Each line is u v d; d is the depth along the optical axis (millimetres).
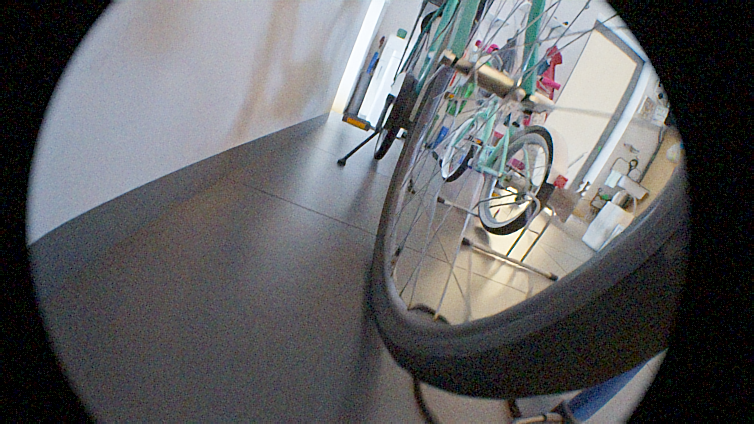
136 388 214
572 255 1354
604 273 101
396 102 870
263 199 605
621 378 273
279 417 247
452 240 840
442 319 469
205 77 396
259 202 587
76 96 204
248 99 579
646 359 87
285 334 332
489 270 749
